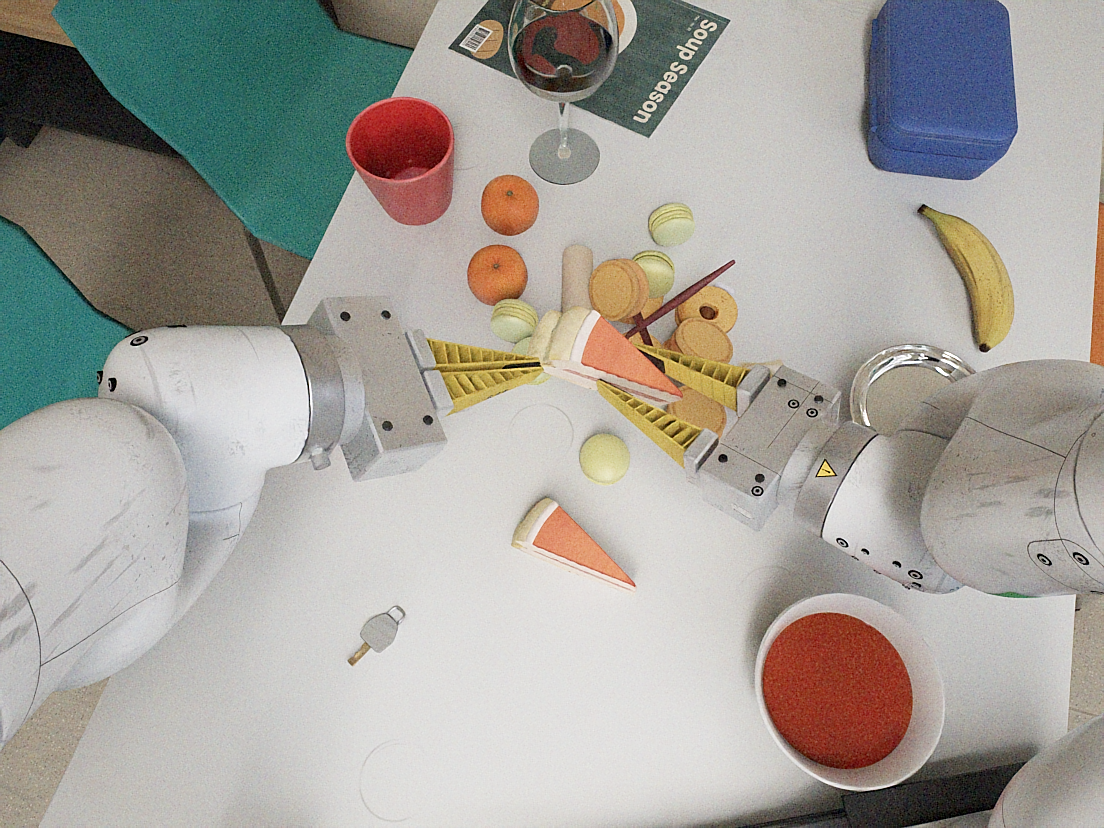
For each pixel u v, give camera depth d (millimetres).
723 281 821
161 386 359
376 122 808
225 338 391
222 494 398
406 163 867
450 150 771
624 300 756
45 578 253
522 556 718
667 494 737
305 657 688
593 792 644
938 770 646
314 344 418
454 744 660
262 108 1203
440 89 924
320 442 421
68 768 658
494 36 949
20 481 268
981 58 831
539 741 660
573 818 638
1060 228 838
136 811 645
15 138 1792
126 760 659
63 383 991
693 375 577
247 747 662
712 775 648
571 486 741
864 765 622
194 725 669
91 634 275
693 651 684
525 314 764
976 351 786
